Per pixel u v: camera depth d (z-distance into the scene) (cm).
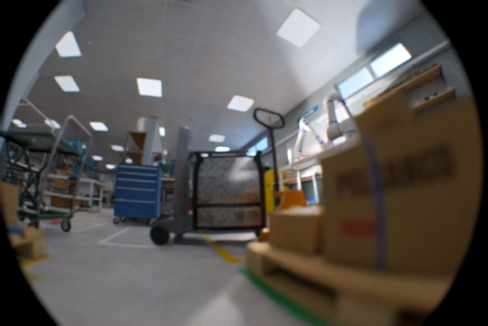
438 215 14.2
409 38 110.9
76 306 18.0
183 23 168.9
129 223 195.5
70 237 70.5
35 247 26.8
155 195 202.9
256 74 292.2
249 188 129.2
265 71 283.4
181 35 189.8
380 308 14.9
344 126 137.0
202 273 63.1
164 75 271.7
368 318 16.0
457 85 64.2
